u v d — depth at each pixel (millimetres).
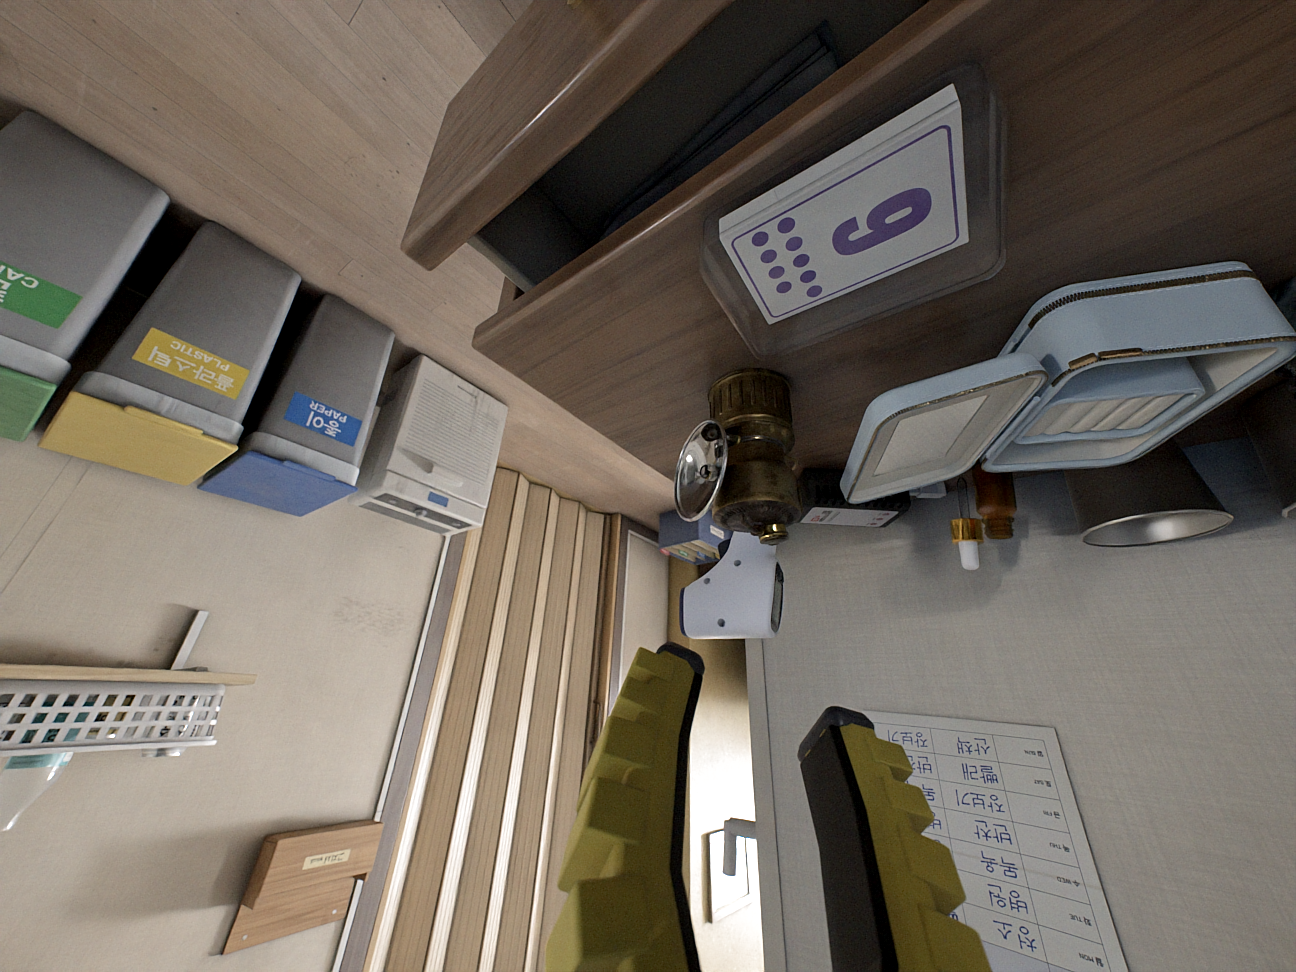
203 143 995
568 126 198
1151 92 178
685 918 84
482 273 1224
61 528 1081
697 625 343
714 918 2208
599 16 189
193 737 990
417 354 1509
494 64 268
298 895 1238
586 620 2333
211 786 1164
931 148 176
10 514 1039
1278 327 216
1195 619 350
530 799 1888
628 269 244
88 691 915
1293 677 320
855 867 104
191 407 1005
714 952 2193
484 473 1562
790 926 419
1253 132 189
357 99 905
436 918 1523
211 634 1216
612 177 324
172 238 1192
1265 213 216
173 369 1006
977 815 374
